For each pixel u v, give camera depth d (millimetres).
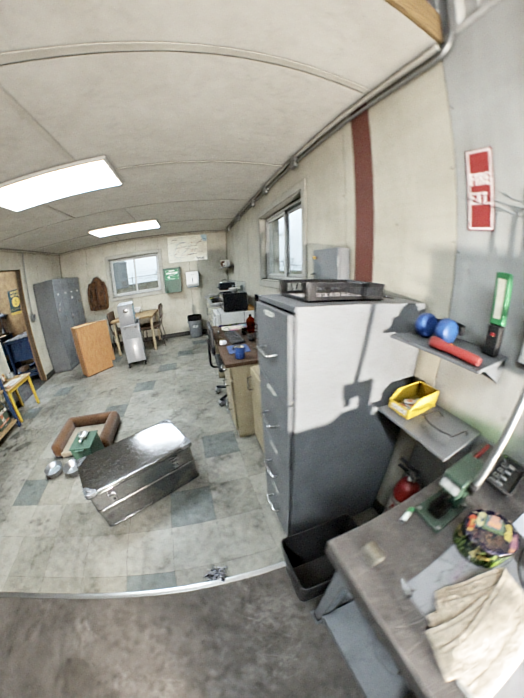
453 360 542
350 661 444
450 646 162
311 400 800
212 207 2971
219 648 597
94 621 573
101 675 367
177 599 803
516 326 509
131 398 2736
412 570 331
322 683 450
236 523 1295
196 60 469
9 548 724
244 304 3355
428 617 230
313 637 653
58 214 1718
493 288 561
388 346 843
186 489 1530
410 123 600
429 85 435
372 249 1074
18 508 1014
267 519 1327
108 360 3666
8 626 373
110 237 3631
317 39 395
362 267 1178
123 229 3182
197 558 1049
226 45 416
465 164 492
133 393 2859
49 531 957
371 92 652
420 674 149
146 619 666
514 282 485
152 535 1148
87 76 382
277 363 837
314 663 536
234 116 934
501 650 123
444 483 407
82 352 3184
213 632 668
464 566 301
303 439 857
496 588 209
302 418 816
